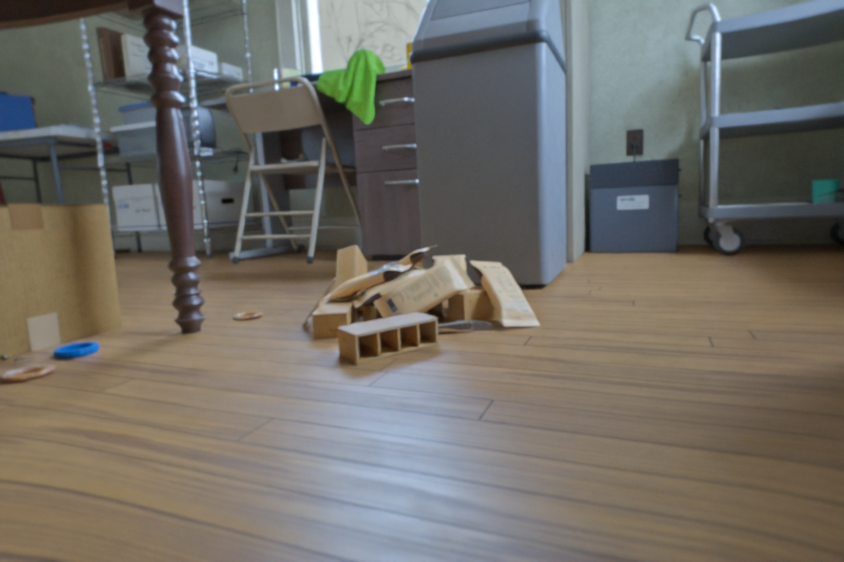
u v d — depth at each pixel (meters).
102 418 0.586
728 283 1.259
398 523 0.368
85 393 0.674
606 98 2.281
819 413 0.515
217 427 0.548
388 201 2.073
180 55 2.593
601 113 2.297
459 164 1.316
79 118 3.588
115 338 0.978
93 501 0.415
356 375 0.692
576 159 1.841
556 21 1.366
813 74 1.993
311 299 1.302
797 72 2.009
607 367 0.681
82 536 0.373
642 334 0.834
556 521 0.362
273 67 2.923
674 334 0.826
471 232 1.328
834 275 1.301
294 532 0.363
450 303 0.958
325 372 0.712
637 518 0.360
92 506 0.409
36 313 0.918
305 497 0.406
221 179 3.176
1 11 1.062
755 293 1.122
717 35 1.698
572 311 1.024
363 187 2.109
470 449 0.471
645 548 0.329
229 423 0.557
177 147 0.945
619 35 2.229
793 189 2.062
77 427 0.564
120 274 2.102
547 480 0.415
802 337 0.776
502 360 0.727
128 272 2.166
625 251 2.037
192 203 0.978
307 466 0.455
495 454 0.460
